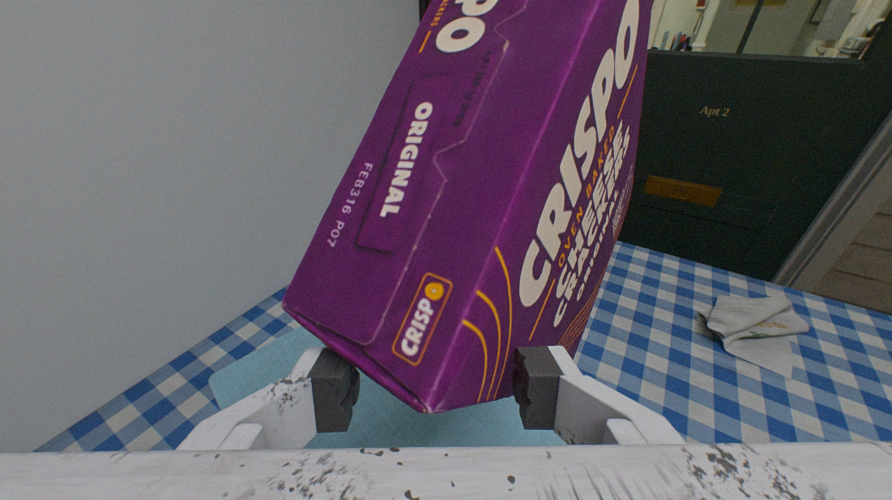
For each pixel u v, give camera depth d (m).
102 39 0.355
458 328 0.077
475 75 0.098
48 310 0.383
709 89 1.259
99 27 0.351
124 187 0.406
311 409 0.091
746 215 1.388
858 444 0.060
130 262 0.434
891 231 1.121
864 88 1.068
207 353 0.526
